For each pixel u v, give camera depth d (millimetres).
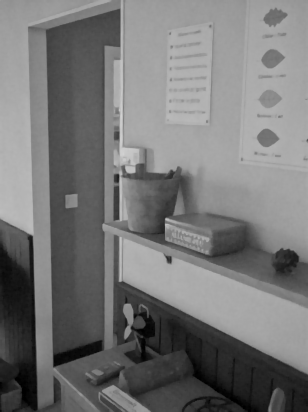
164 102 1610
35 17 2318
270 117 1268
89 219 3214
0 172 2892
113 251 3502
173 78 1560
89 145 3128
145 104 1694
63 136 3004
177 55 1534
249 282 1116
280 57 1225
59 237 3095
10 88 2647
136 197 1462
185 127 1539
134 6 1691
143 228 1487
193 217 1401
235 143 1376
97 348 3404
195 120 1497
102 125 3165
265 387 1345
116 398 1387
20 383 2876
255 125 1310
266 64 1262
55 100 2934
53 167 2994
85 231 3209
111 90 3153
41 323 2701
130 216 1506
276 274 1134
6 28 2611
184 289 1620
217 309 1502
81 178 3128
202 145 1485
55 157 2992
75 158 3079
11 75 2618
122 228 1552
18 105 2582
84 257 3235
